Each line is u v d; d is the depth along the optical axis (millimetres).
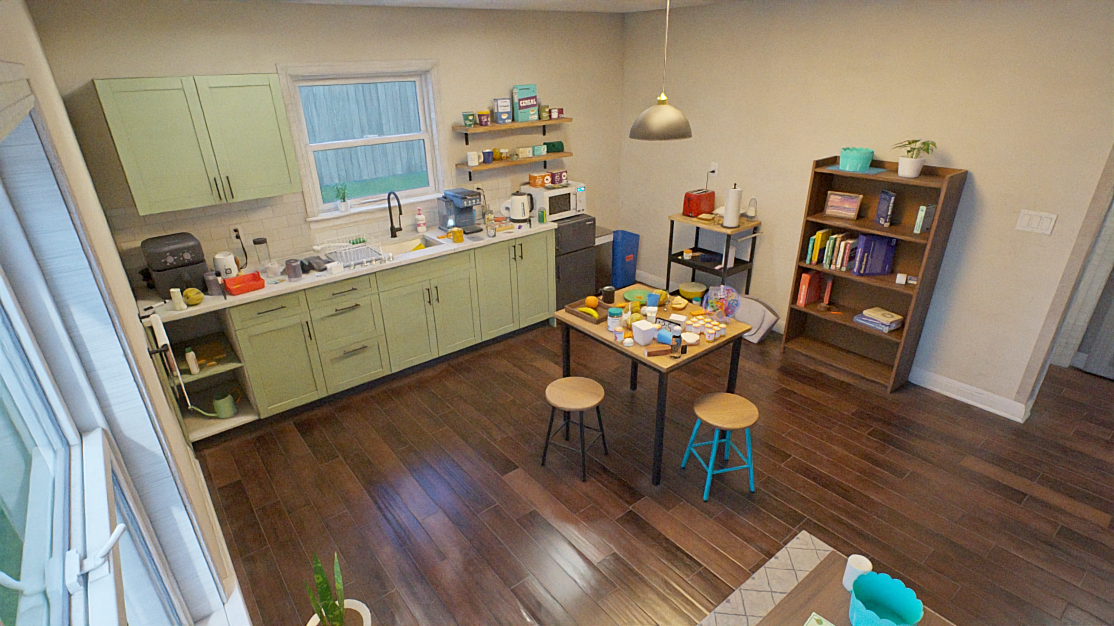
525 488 3027
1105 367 3849
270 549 2691
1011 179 3167
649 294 3217
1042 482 2967
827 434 3385
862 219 3777
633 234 5589
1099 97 2804
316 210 3900
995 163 3204
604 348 4454
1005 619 2265
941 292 3606
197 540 1315
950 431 3380
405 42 3903
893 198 3531
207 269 3265
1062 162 2979
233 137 3181
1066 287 3110
